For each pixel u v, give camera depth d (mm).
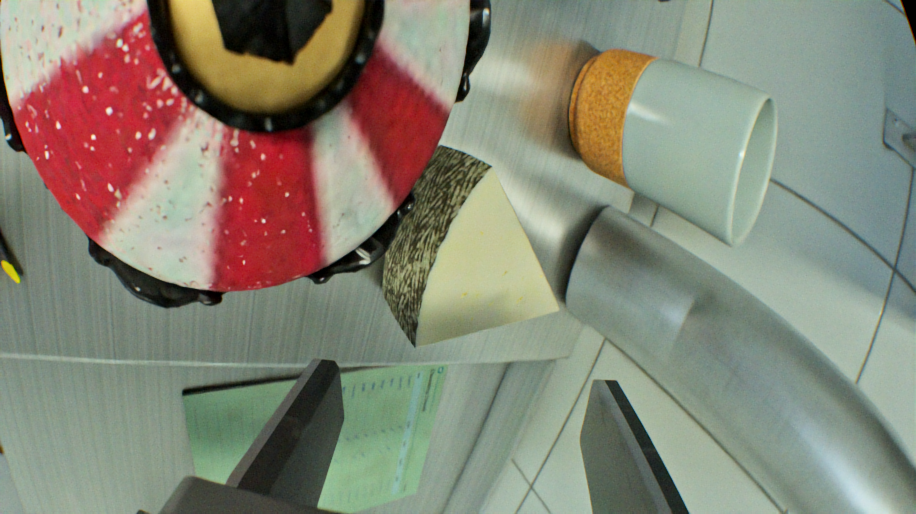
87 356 187
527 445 491
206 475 378
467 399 503
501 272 201
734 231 179
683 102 164
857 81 131
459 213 175
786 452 152
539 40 215
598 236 285
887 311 123
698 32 280
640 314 257
